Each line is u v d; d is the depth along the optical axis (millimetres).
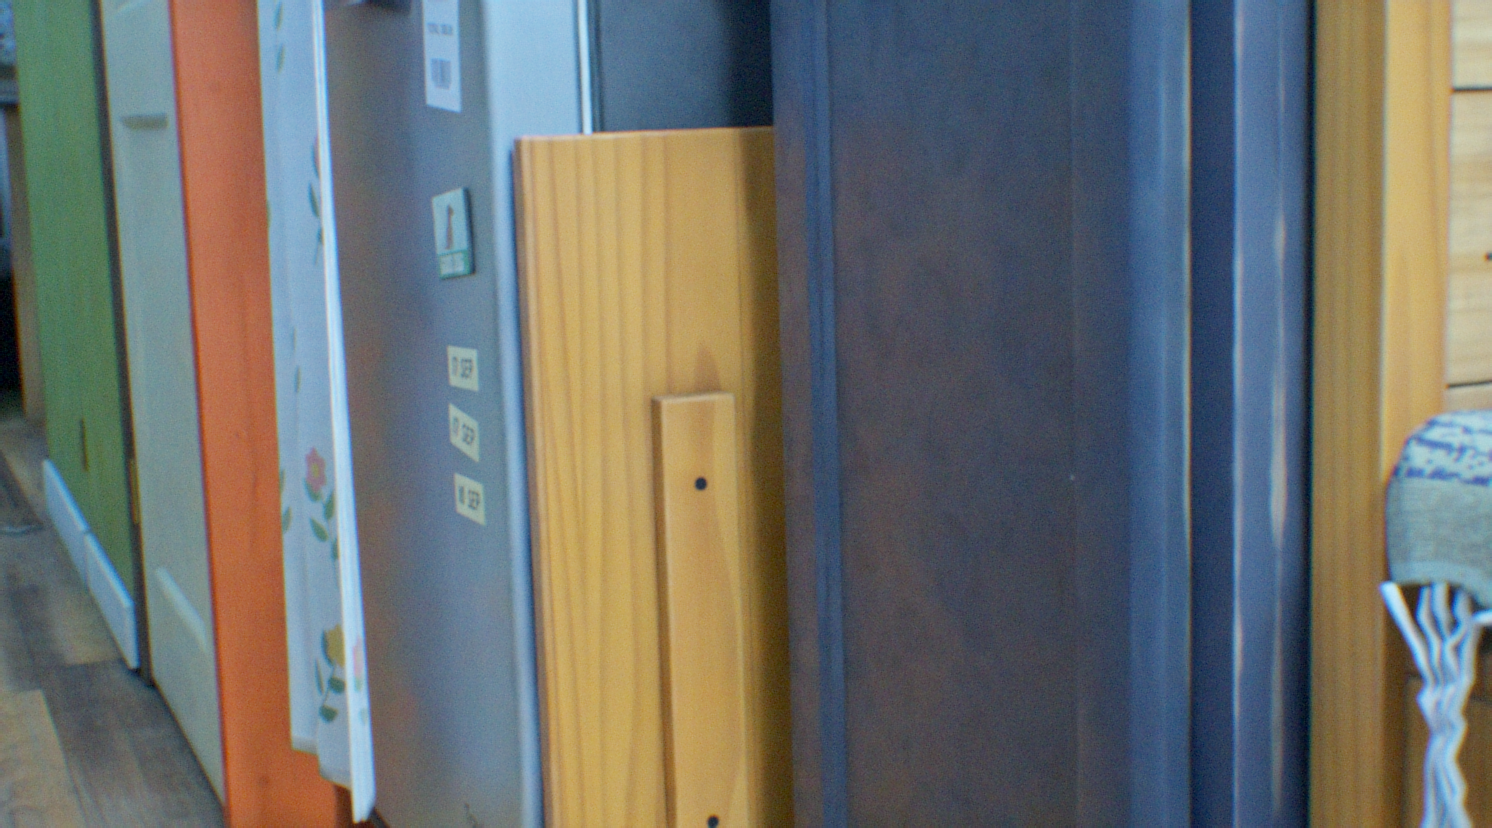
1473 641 709
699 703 1200
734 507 1193
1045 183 885
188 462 1927
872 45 1023
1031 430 913
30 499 3483
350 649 1336
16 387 4968
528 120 1169
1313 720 814
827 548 1112
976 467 962
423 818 1460
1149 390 817
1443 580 717
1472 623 705
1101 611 857
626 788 1209
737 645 1205
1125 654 843
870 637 1084
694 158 1177
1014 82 901
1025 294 908
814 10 1070
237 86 1667
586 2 1196
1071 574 893
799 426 1124
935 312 986
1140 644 835
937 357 989
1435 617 782
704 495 1185
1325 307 786
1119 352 828
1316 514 802
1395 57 743
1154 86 798
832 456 1103
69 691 2285
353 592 1341
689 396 1178
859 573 1090
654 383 1185
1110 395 836
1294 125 787
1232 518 801
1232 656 809
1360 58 756
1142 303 814
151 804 1894
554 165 1147
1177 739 837
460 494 1283
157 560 2193
